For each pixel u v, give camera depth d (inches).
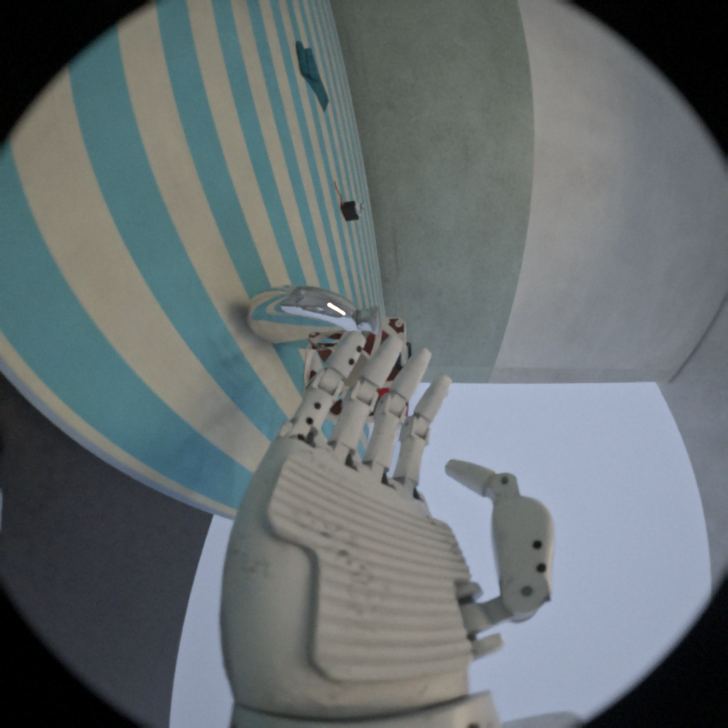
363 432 24.78
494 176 22.59
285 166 7.99
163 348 4.15
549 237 26.27
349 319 6.26
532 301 35.21
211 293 5.49
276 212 8.02
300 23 4.34
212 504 5.21
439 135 20.29
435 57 11.68
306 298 5.56
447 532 2.86
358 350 4.85
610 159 13.11
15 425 6.36
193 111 2.97
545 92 10.71
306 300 5.56
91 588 8.33
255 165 6.16
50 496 8.67
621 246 21.62
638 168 11.15
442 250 32.85
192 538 28.61
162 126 2.44
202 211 4.61
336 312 5.92
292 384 10.20
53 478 9.76
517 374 49.03
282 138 7.24
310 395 4.34
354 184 19.48
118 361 3.05
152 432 3.77
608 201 17.89
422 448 4.99
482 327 41.88
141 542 19.06
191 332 4.94
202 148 3.85
